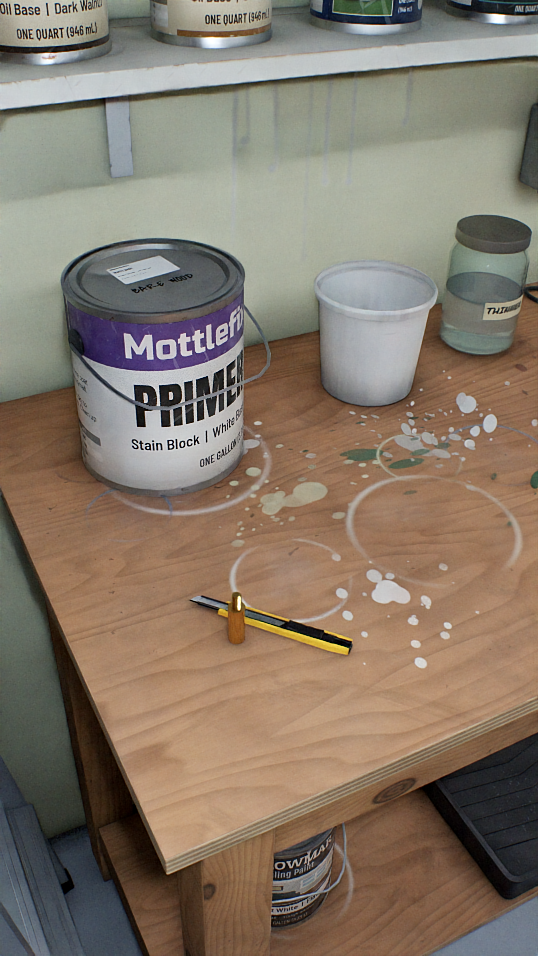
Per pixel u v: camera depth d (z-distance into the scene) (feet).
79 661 2.343
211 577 2.604
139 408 2.699
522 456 3.113
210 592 2.555
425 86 3.438
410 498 2.914
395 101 3.416
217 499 2.890
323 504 2.881
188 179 3.213
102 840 4.453
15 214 2.999
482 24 2.852
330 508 2.866
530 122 3.740
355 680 2.312
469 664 2.362
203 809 2.008
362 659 2.369
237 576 2.610
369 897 4.215
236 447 2.992
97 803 4.366
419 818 4.553
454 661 2.369
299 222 3.523
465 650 2.400
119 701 2.243
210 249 2.905
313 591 2.567
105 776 4.277
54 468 3.003
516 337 3.800
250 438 3.165
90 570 2.616
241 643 2.405
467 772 4.716
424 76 3.412
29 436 3.147
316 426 3.233
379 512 2.855
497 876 4.191
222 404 2.809
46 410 3.280
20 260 3.096
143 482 2.867
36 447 3.096
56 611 2.483
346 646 2.391
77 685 3.840
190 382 2.676
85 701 3.919
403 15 2.672
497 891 4.236
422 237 3.841
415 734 2.182
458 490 2.953
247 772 2.087
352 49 2.510
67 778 4.764
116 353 2.601
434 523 2.817
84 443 2.948
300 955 3.991
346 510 2.859
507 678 2.326
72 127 2.926
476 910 4.170
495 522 2.827
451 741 2.200
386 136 3.484
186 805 2.015
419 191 3.701
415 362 3.320
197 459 2.854
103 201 3.114
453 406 3.358
